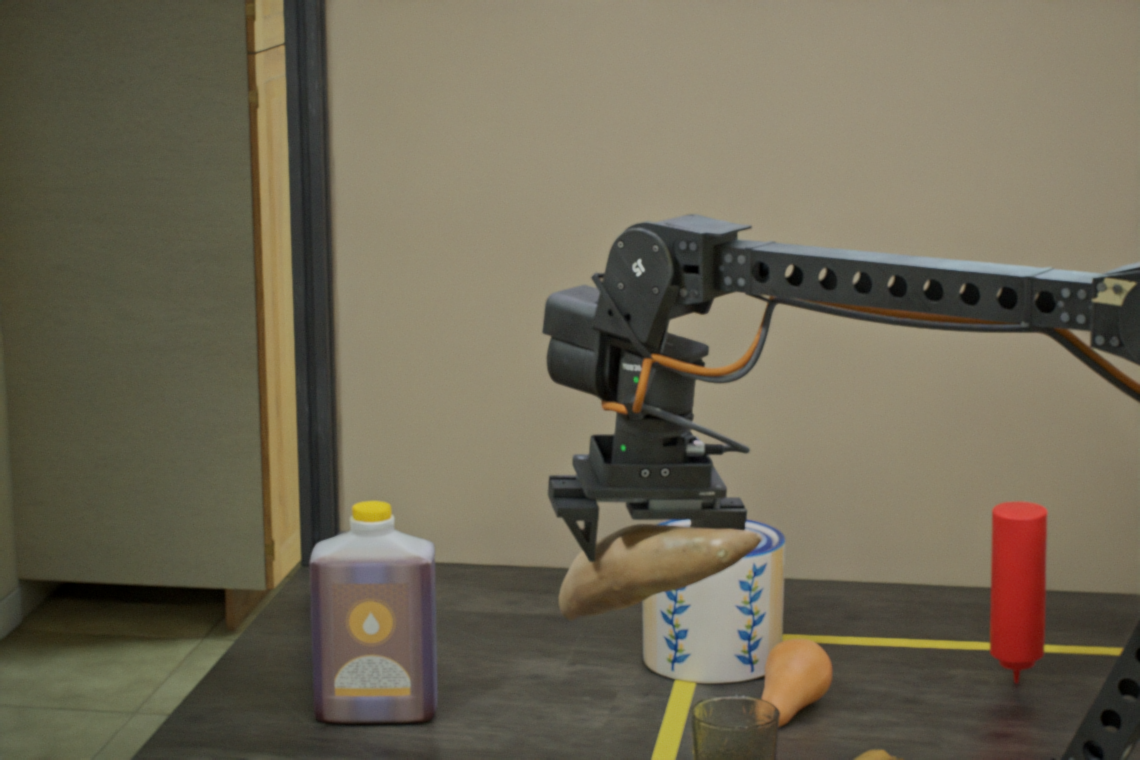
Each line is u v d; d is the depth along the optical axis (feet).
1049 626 8.619
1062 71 8.579
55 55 16.556
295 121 8.938
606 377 5.719
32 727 15.507
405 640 7.614
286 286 17.293
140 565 17.338
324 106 8.993
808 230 8.857
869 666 8.217
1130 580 8.966
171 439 17.074
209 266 16.730
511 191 9.002
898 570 9.101
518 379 9.167
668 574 5.719
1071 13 8.527
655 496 5.696
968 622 8.665
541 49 8.860
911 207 8.777
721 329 8.995
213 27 16.331
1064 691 7.974
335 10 8.951
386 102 9.000
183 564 17.282
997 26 8.579
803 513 9.109
